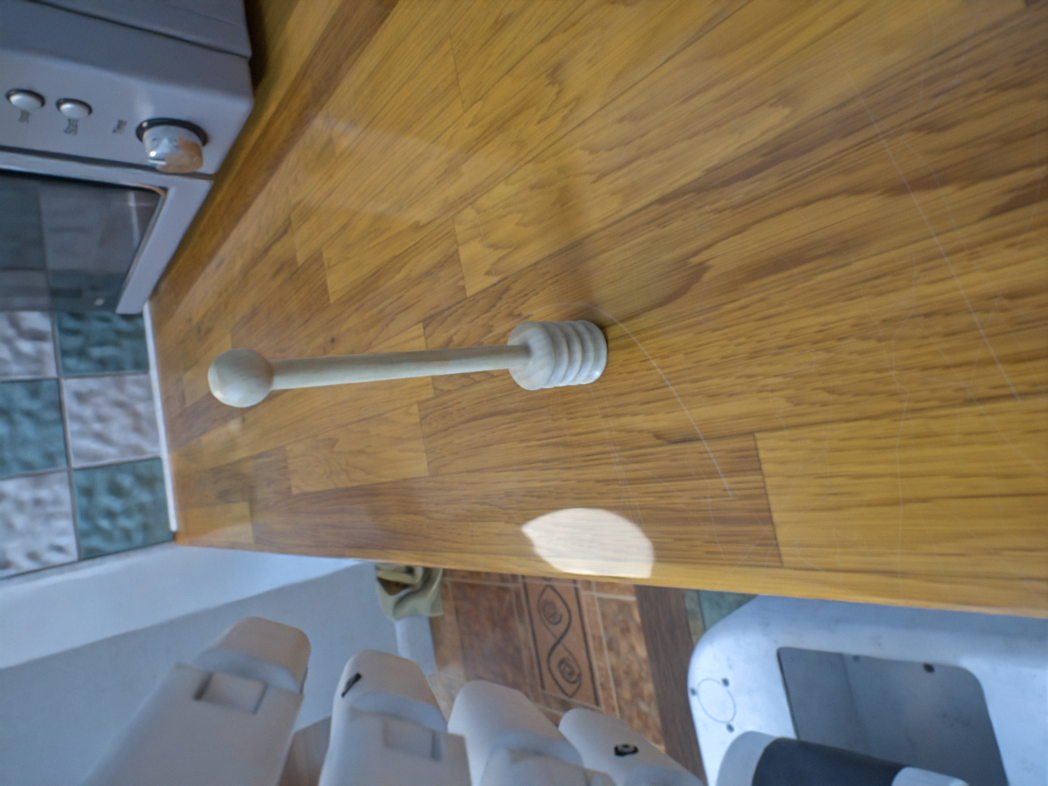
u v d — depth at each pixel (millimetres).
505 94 212
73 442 664
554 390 206
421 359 150
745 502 155
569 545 206
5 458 625
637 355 178
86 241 514
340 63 305
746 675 748
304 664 87
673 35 160
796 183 139
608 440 189
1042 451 110
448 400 255
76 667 1476
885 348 128
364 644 1937
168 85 328
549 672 1616
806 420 142
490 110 219
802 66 136
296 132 353
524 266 212
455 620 1951
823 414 139
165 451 715
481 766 81
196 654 1640
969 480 119
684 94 159
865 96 127
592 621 1479
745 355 152
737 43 147
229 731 57
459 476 253
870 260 129
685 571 171
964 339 117
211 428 551
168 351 664
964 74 114
